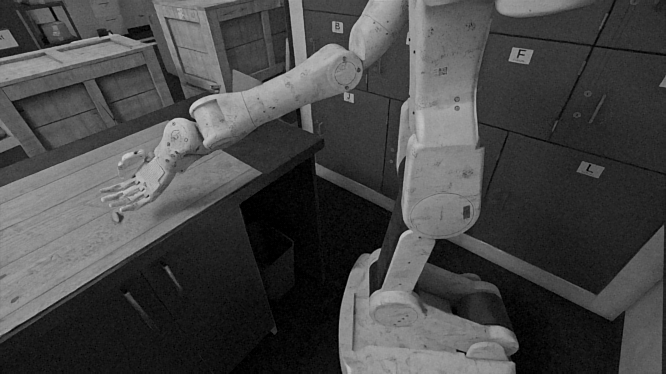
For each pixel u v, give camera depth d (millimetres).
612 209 1192
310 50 1779
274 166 923
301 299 1560
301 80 654
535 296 1528
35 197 844
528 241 1494
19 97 1450
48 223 763
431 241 737
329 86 675
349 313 1158
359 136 1872
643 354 1073
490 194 1499
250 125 663
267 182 911
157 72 1874
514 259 1593
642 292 1271
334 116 1925
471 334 930
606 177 1152
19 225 761
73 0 5104
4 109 1427
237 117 642
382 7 633
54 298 600
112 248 693
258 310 1202
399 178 727
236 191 838
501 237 1581
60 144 1654
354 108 1785
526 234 1482
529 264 1552
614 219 1205
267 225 1541
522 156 1311
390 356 983
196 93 2364
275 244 1583
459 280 1055
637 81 969
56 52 1743
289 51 1862
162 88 1931
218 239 890
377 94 1640
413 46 517
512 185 1404
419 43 466
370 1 653
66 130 1651
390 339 1100
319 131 2040
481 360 965
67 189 867
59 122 1616
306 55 1815
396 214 790
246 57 2190
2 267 663
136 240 709
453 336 948
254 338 1260
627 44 942
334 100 1856
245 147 1013
